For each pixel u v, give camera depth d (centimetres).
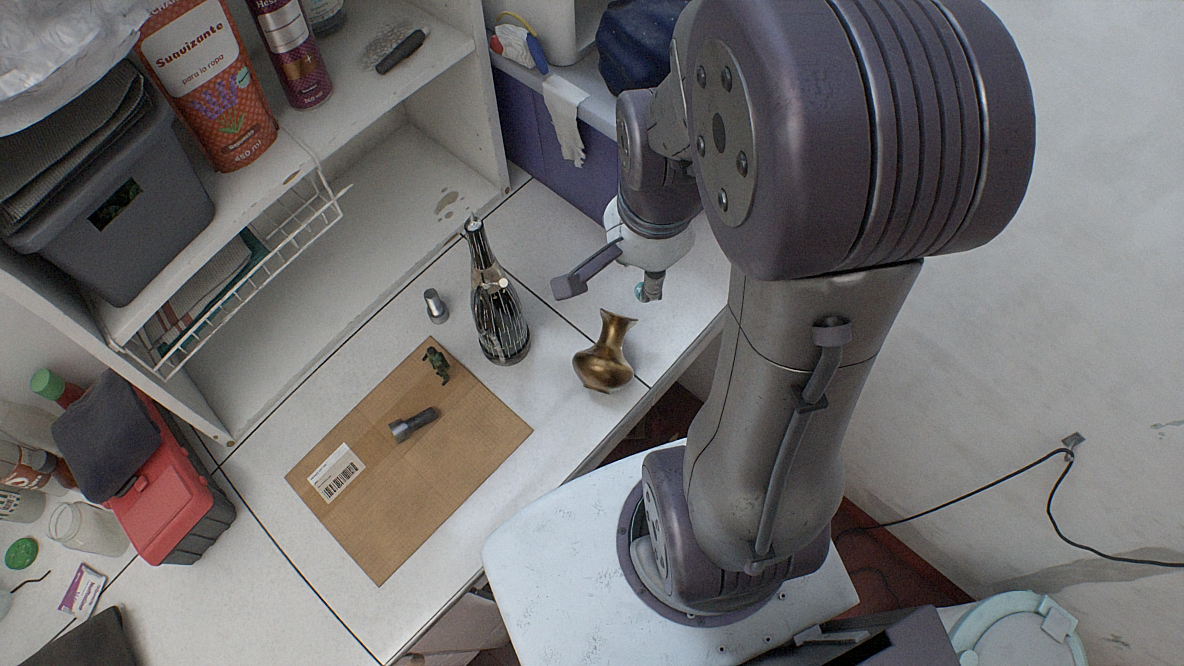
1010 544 122.2
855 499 162.8
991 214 16.3
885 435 131.6
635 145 37.5
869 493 154.5
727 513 30.1
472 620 95.8
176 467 71.9
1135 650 111.2
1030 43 56.0
